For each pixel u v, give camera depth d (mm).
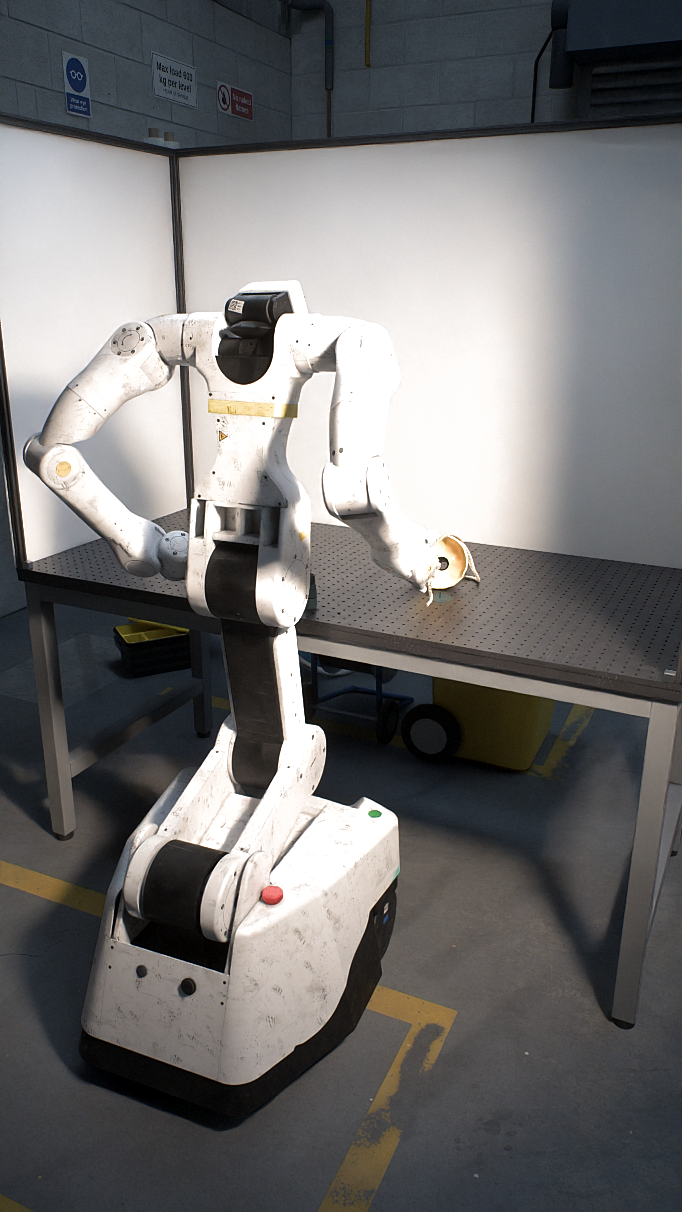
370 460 1429
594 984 2026
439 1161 1614
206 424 2808
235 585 1704
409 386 2481
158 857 1687
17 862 2447
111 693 3463
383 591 2123
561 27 4820
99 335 2436
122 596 2161
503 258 2274
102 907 2270
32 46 3824
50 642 2361
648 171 2077
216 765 1896
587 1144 1647
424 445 2511
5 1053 1838
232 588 1707
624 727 3209
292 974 1693
